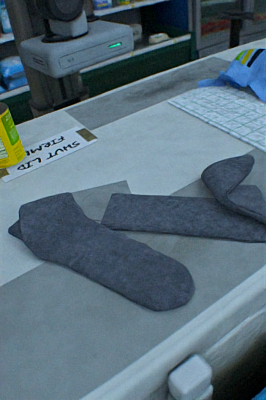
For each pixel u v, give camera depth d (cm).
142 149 61.6
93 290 38.9
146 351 32.7
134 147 62.5
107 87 245.8
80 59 89.1
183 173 54.5
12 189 56.2
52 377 31.6
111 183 54.5
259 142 58.3
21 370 32.4
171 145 61.6
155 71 262.9
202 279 38.4
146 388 32.4
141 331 34.4
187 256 41.2
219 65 90.4
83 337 34.6
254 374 66.7
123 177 55.5
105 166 58.6
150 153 60.3
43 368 32.4
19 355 33.7
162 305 35.4
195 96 75.7
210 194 49.7
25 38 97.1
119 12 291.9
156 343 33.2
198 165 55.7
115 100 79.9
